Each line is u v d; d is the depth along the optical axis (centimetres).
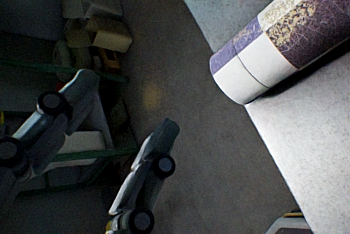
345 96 23.8
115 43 210.3
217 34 36.3
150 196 13.4
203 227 151.2
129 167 217.9
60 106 13.0
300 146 27.2
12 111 203.2
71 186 200.2
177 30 171.9
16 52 245.2
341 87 24.1
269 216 119.0
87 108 16.9
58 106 13.0
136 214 12.4
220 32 35.9
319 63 25.7
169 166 14.3
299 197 27.1
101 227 203.2
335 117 24.5
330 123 24.9
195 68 158.2
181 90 168.0
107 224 195.1
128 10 223.1
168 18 179.5
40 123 12.3
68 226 188.0
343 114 24.0
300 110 27.3
